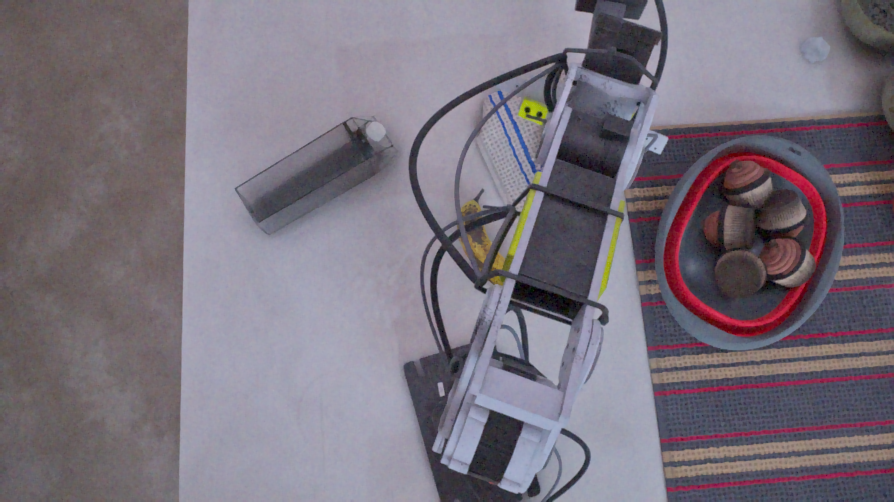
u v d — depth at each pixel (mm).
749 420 835
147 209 1723
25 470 1569
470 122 929
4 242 1698
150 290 1673
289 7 968
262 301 866
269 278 874
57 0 1864
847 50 963
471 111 933
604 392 844
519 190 901
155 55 1827
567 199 475
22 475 1566
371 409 836
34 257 1690
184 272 874
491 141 908
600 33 565
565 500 813
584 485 817
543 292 471
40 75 1809
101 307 1662
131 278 1680
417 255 883
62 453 1579
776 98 943
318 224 892
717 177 890
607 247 456
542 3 975
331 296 869
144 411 1604
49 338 1642
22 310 1658
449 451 440
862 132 929
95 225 1711
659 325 862
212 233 887
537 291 471
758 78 950
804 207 887
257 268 877
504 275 430
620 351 856
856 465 824
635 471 822
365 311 865
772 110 939
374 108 932
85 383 1618
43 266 1685
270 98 934
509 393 390
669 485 816
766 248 834
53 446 1582
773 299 858
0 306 1659
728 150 889
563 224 465
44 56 1823
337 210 897
